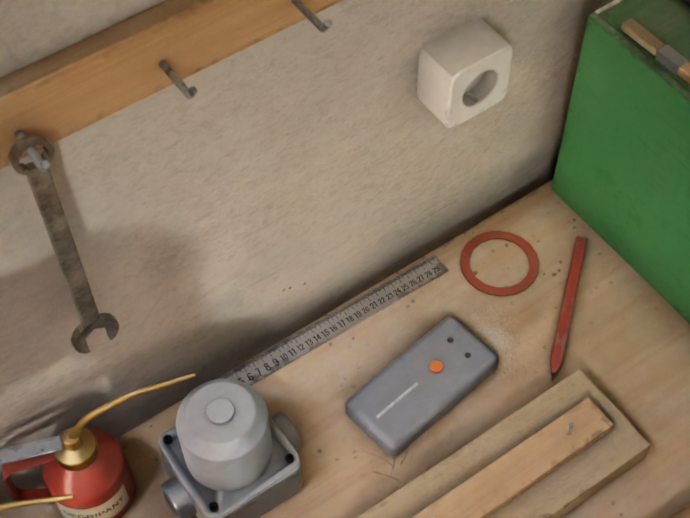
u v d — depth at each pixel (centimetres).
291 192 105.3
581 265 123.1
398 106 105.9
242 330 117.3
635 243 120.8
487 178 125.9
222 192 99.0
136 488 110.0
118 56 78.3
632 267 123.6
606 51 108.9
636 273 123.3
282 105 95.6
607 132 115.2
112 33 78.0
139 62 79.8
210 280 107.4
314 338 119.0
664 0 109.5
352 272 122.5
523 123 122.1
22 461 101.3
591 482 107.0
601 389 115.5
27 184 84.3
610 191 120.0
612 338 118.8
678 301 119.4
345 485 110.0
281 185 103.6
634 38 106.1
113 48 77.5
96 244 93.8
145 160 90.2
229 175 98.0
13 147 76.3
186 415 99.8
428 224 125.1
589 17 108.6
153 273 101.3
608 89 111.6
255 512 106.5
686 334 119.0
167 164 92.1
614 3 109.3
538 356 117.7
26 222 87.0
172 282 104.0
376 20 95.2
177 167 93.1
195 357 115.4
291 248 111.9
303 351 118.2
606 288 122.3
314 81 95.9
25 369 99.9
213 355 117.3
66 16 75.6
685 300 118.2
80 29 77.1
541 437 108.3
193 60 82.9
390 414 111.3
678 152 107.3
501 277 123.2
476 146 119.6
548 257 124.6
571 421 109.2
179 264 102.7
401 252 125.9
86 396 108.6
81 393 107.7
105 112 81.2
